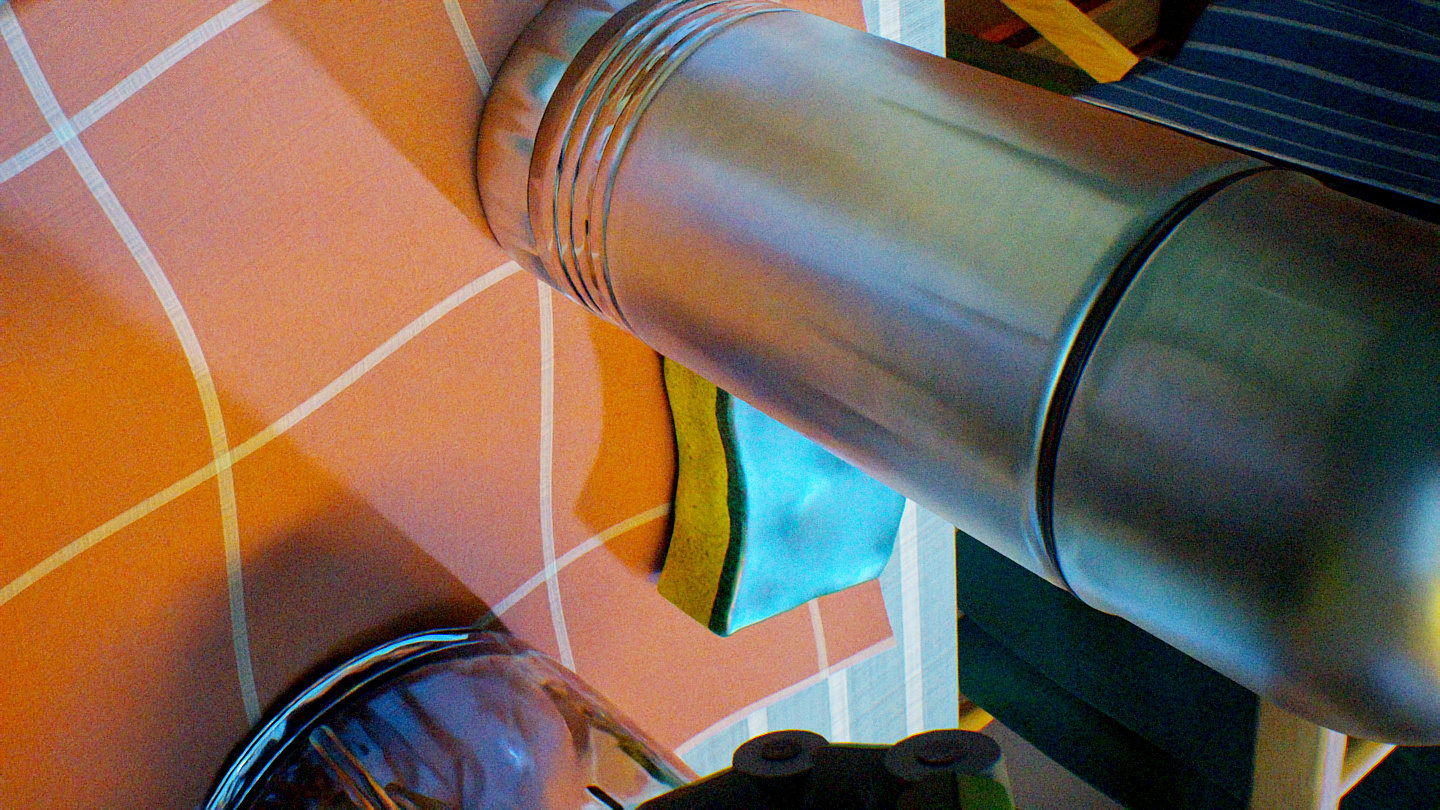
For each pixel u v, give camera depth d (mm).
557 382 426
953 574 561
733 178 321
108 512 362
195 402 366
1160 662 922
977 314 276
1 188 325
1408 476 227
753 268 314
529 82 372
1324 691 241
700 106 335
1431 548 225
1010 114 299
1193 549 247
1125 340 258
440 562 423
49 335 340
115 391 354
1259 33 884
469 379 409
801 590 464
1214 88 869
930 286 284
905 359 286
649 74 348
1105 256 265
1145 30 1830
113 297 346
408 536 414
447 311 398
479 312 404
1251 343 245
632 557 464
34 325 338
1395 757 838
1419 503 226
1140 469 253
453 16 373
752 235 315
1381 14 891
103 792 383
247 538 386
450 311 399
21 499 349
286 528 391
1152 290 258
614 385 438
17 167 325
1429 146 782
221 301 362
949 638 569
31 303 336
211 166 350
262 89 351
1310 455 234
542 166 364
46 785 375
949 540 551
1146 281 259
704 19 355
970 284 278
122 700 378
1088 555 267
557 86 365
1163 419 250
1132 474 254
